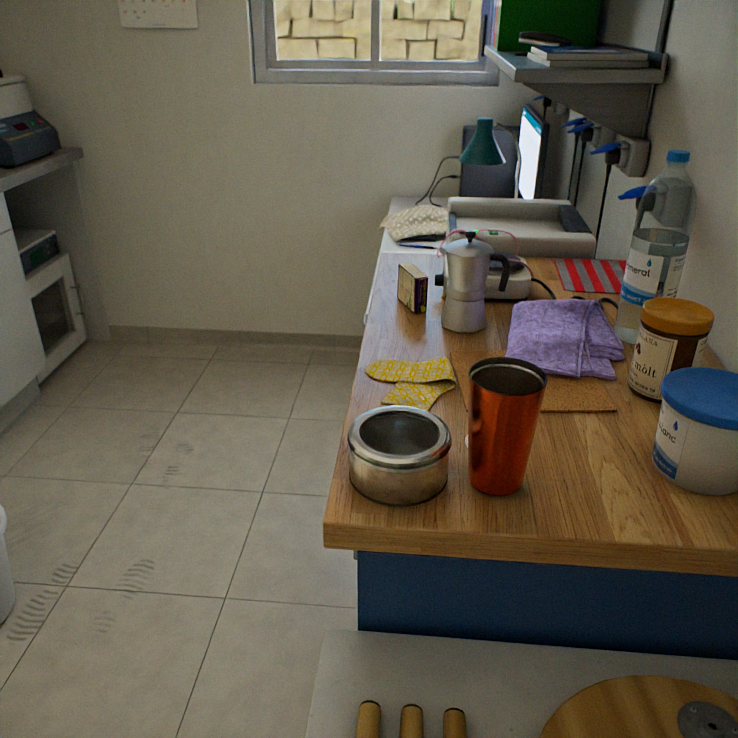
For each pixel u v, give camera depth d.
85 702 1.529
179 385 2.811
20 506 2.129
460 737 0.672
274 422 2.562
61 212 2.882
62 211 2.879
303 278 2.949
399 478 0.755
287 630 1.707
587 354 1.071
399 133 2.618
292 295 2.993
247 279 2.977
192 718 1.495
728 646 0.783
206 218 2.859
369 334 1.184
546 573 0.756
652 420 0.939
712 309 1.150
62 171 2.794
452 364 1.085
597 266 1.492
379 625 0.822
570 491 0.801
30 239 2.764
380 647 0.793
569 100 1.528
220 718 1.495
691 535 0.734
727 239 1.105
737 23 1.105
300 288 2.973
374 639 0.803
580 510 0.771
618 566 0.741
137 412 2.623
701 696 0.709
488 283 1.291
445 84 2.555
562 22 1.938
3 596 1.699
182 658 1.633
